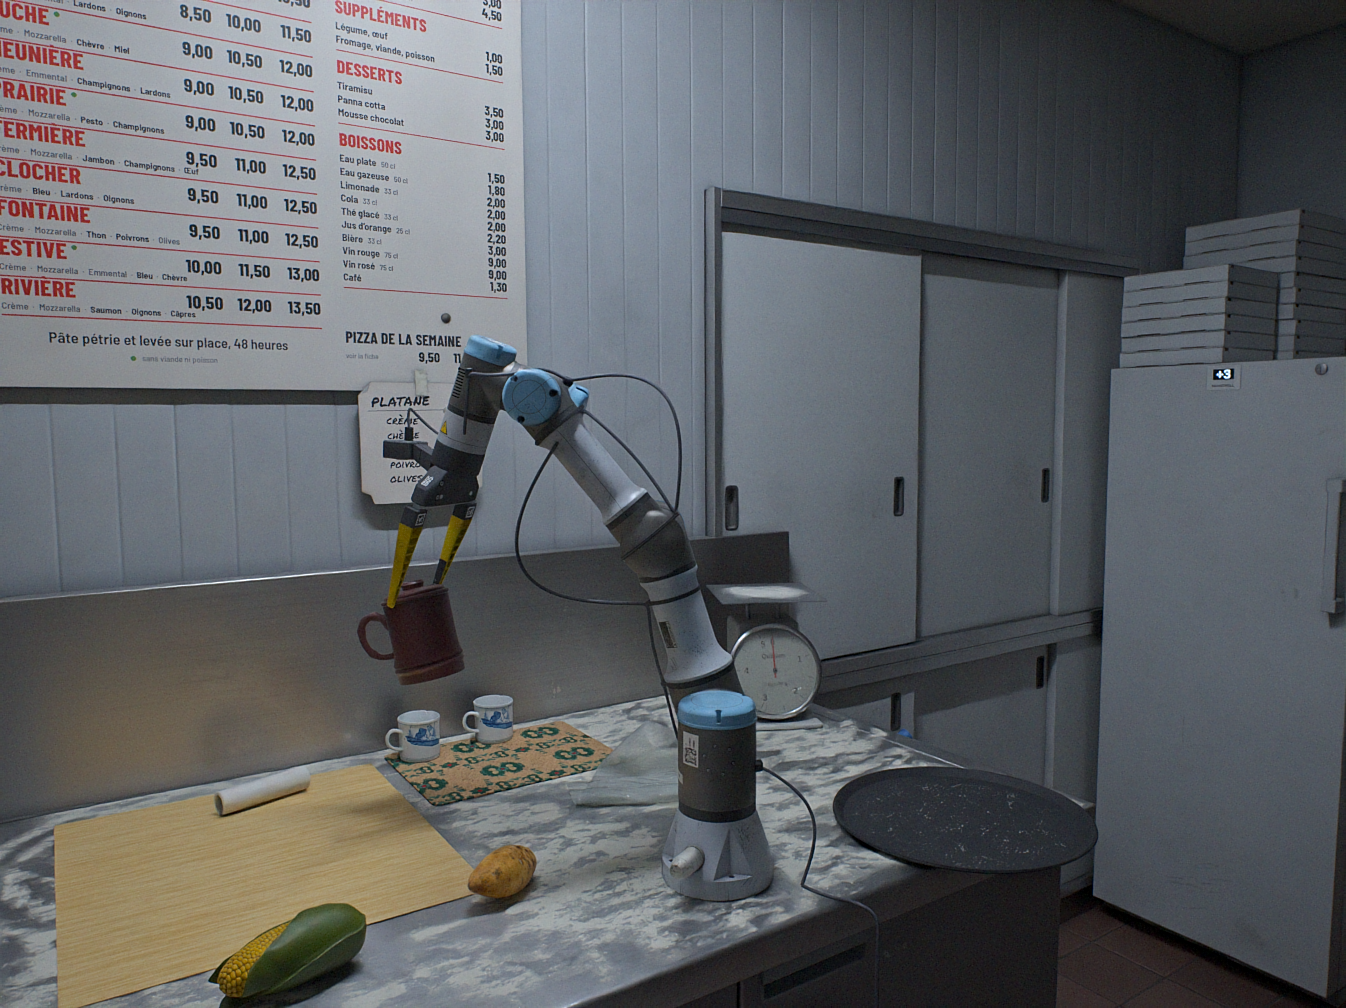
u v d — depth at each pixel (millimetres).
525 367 1167
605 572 1733
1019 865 1109
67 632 1276
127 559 1350
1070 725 2621
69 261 1277
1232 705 2331
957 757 1472
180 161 1342
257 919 998
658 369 1820
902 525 2200
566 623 1696
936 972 1159
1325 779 2164
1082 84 2484
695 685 1156
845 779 1386
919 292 2179
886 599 2187
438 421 1571
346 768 1439
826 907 1020
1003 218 2345
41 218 1256
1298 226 2434
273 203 1413
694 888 1039
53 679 1271
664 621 1169
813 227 1974
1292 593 2203
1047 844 1163
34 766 1265
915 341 2182
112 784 1318
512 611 1636
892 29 2096
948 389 2289
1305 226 2453
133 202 1313
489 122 1589
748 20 1881
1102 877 2651
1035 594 2533
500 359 1151
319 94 1438
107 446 1327
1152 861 2525
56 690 1273
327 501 1498
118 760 1320
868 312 2095
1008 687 2496
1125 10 2567
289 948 856
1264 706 2268
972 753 2433
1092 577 2630
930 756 1478
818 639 2078
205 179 1361
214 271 1376
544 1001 856
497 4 1582
